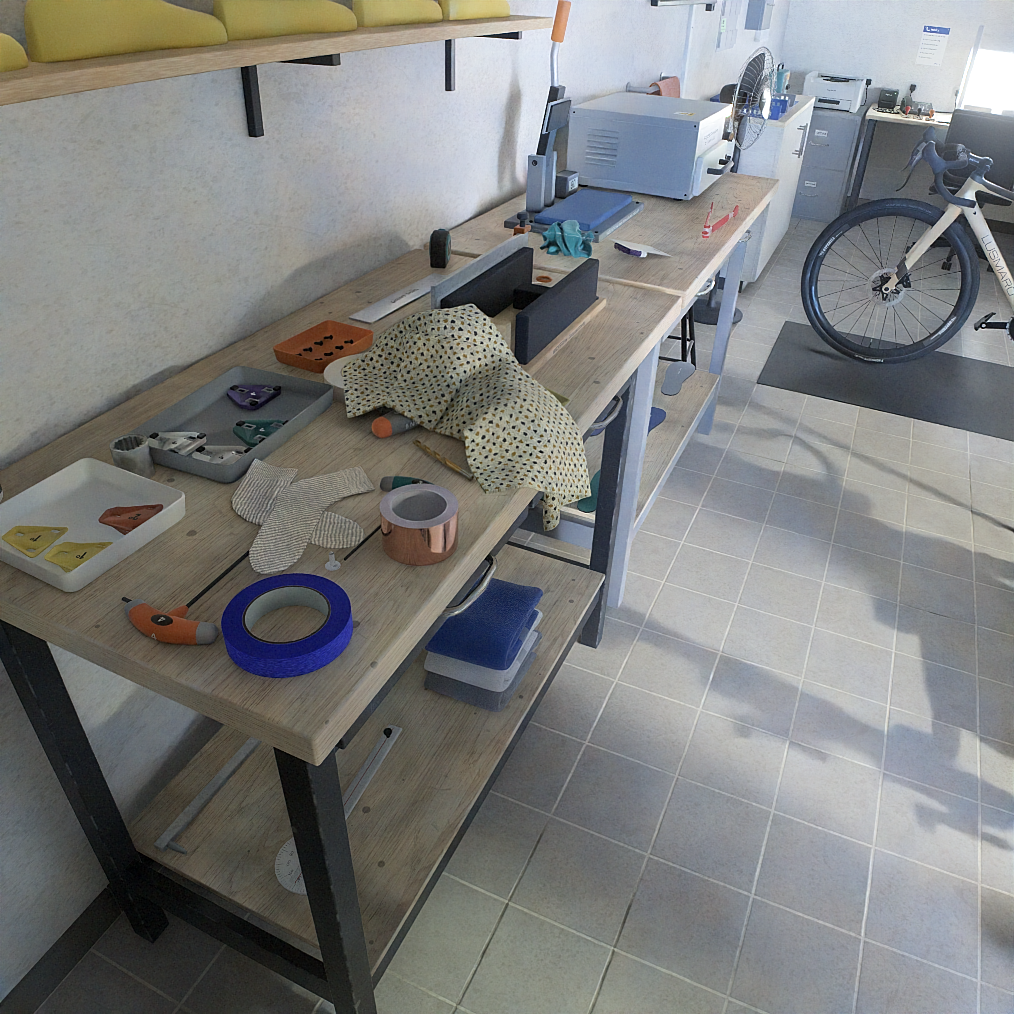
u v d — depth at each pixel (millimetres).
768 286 4361
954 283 4576
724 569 2315
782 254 4865
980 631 2129
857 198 5836
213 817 1324
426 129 1687
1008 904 1487
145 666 725
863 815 1651
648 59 2914
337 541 878
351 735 856
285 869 1250
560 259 1723
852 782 1719
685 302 1604
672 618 2137
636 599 2195
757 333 3794
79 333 1048
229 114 1180
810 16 5426
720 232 1950
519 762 1740
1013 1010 1323
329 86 1367
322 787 830
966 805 1673
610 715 1857
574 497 1119
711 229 1905
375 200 1590
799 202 5541
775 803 1671
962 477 2785
